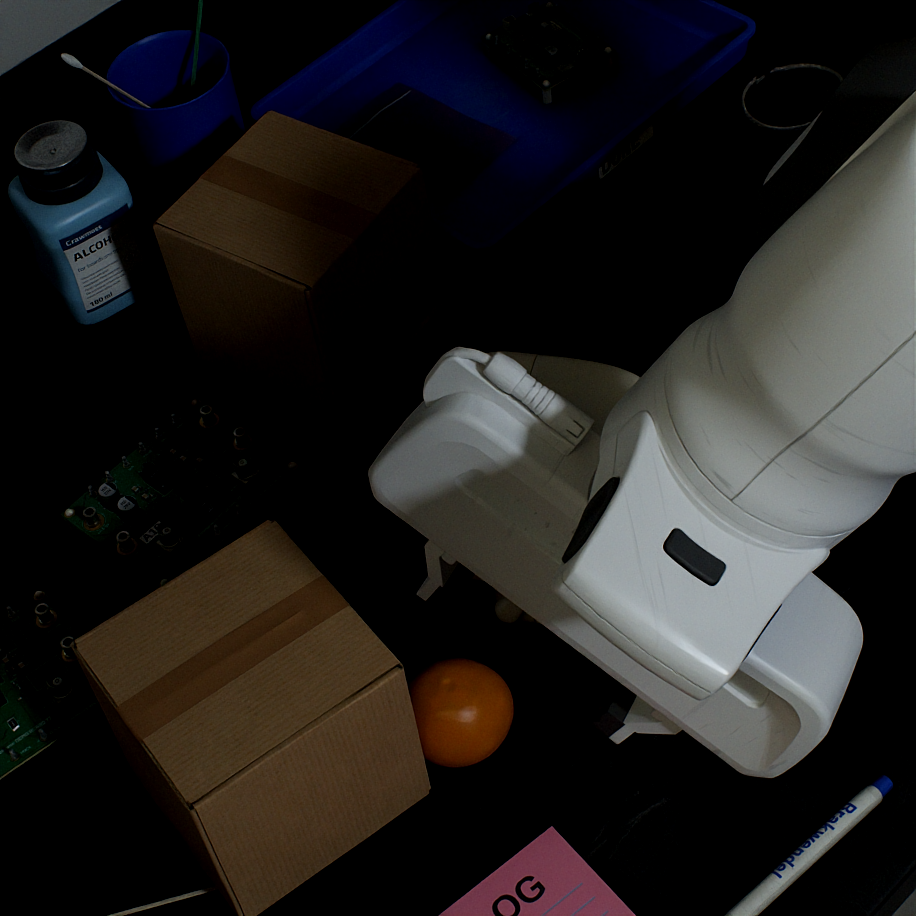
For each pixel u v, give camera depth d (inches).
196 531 34.16
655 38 43.01
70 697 31.89
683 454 21.65
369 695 27.19
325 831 28.88
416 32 44.28
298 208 34.56
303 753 27.04
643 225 38.99
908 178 18.52
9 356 38.64
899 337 18.82
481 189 40.20
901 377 19.11
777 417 20.38
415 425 25.02
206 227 34.55
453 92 42.57
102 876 30.18
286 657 27.71
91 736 32.04
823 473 20.77
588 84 42.18
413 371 36.95
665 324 36.83
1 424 37.34
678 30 43.11
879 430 19.77
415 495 25.82
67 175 36.68
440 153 41.18
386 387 36.75
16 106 39.37
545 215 39.01
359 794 28.81
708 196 39.35
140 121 38.16
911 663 31.04
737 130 40.67
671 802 29.84
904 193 18.51
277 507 35.00
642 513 21.59
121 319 38.99
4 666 32.62
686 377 21.69
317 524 34.61
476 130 41.56
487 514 25.36
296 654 27.73
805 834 29.18
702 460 21.43
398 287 35.98
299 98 42.60
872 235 18.73
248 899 28.71
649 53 42.67
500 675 31.84
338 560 33.97
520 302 37.90
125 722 27.30
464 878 29.38
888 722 30.34
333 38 44.71
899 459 20.22
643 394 22.61
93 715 31.76
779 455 20.82
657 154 40.45
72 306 38.48
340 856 29.75
